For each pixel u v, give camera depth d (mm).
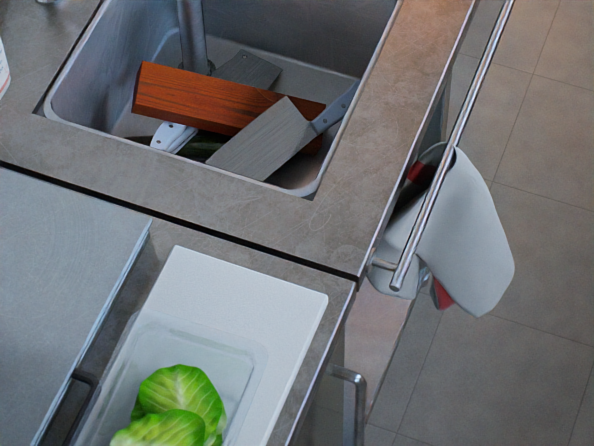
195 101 2416
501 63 3401
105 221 2034
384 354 2802
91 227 2029
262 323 1974
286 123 2441
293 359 1940
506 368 2941
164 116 2408
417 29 2293
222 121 2417
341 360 2176
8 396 1880
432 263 2344
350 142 2170
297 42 2555
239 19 2569
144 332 1972
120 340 1988
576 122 3295
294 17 2509
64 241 2017
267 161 2414
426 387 2923
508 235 3126
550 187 3194
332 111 2455
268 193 2122
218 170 2154
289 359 1941
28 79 2260
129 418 1898
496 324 3001
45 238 2021
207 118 2412
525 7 3498
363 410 2186
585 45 3424
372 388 2761
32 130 2202
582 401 2892
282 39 2565
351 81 2562
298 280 2035
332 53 2542
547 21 3471
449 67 2267
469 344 2976
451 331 2995
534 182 3203
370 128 2184
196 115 2408
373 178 2131
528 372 2934
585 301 3025
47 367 1903
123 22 2433
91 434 1886
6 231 2029
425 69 2246
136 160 2164
